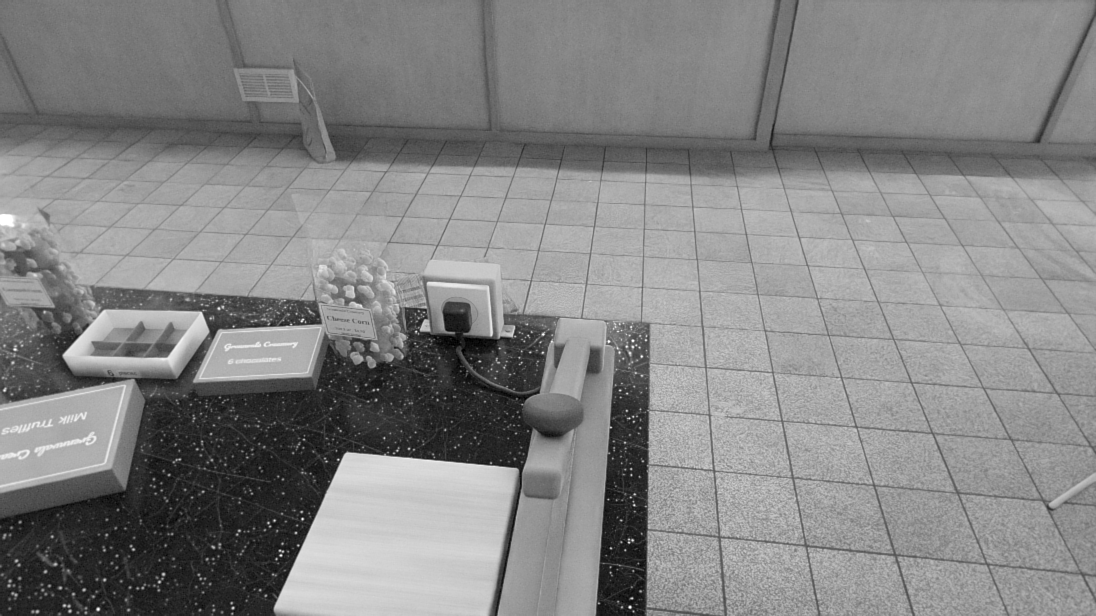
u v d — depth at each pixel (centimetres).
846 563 163.3
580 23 316.2
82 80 367.9
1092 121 319.7
